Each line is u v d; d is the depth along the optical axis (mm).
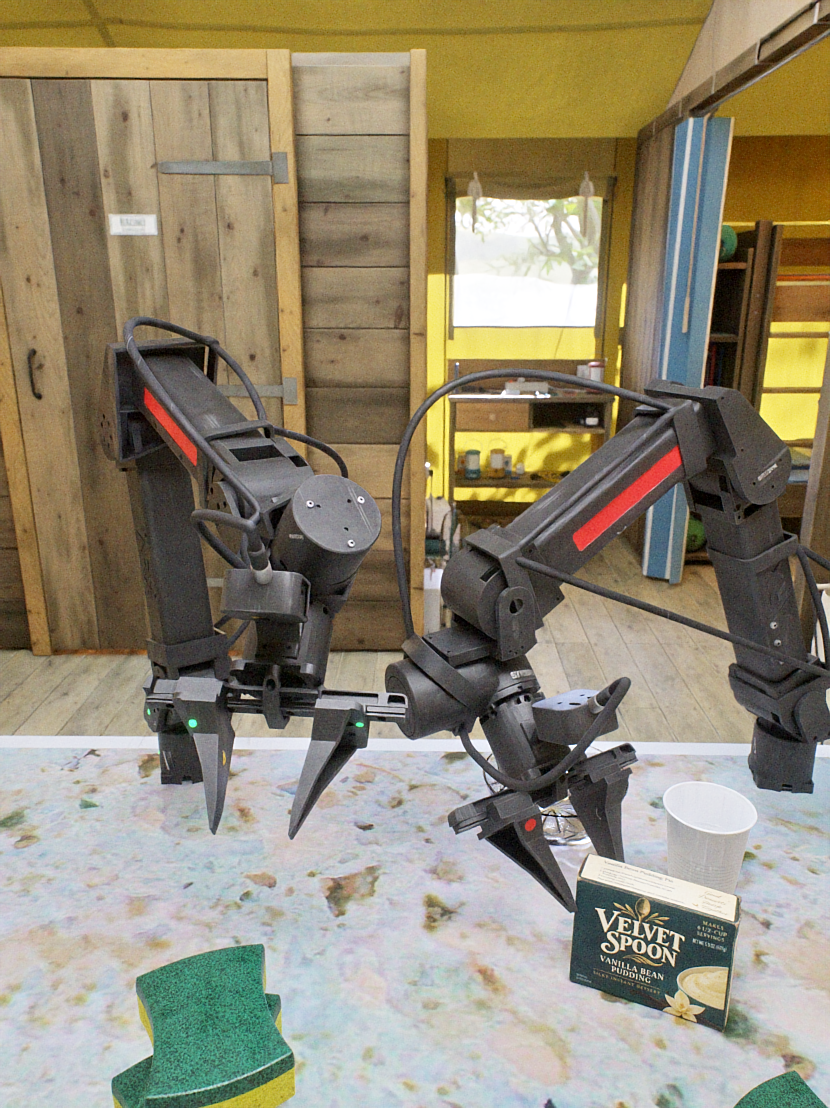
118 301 2862
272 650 552
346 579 581
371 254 2850
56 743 974
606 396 4578
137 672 3110
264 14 3705
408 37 3829
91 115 2700
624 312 4812
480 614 636
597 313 4851
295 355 2902
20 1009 616
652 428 662
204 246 2807
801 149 4597
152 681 561
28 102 2692
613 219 4716
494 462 4817
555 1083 559
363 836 805
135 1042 589
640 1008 616
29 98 2689
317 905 716
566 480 694
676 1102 547
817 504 2416
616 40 3862
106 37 3895
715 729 2721
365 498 571
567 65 4018
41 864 768
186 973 470
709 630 738
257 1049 423
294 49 3922
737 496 725
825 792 878
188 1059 418
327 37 3830
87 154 2733
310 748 527
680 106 3767
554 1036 593
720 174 3506
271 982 638
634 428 703
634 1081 561
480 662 665
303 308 2905
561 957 662
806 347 4895
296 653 551
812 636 2534
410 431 664
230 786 885
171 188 2757
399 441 3033
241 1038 430
